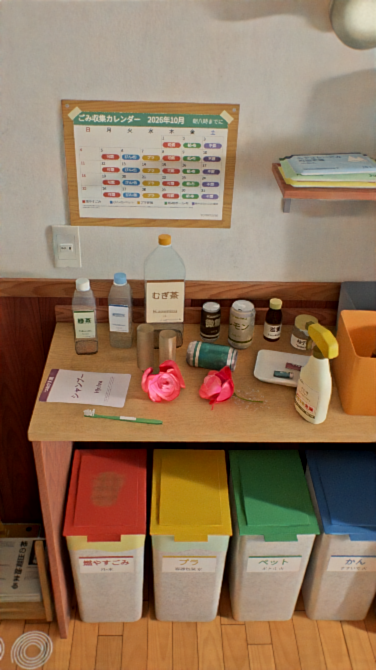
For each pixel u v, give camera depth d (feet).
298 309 5.714
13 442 6.571
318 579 5.986
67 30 4.423
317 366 4.439
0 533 7.042
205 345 5.109
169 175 5.006
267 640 6.197
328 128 4.858
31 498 7.055
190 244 5.379
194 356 5.088
